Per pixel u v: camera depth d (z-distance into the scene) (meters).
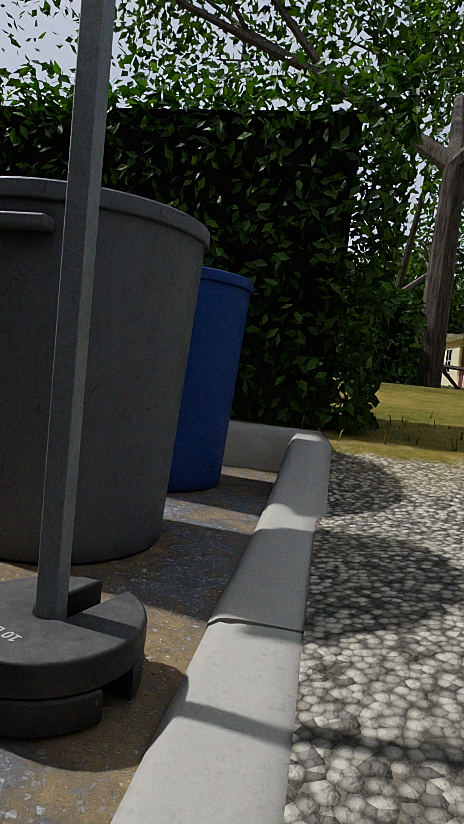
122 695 0.553
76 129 0.525
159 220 0.862
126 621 0.569
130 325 0.872
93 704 0.505
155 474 0.979
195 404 1.448
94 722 0.509
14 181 0.799
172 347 0.950
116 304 0.853
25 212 0.777
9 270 0.825
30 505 0.870
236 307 1.486
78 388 0.550
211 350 1.446
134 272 0.859
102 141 0.540
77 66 0.521
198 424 1.465
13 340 0.837
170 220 0.876
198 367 1.433
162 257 0.887
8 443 0.860
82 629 0.543
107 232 0.828
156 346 0.914
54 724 0.488
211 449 1.517
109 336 0.857
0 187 0.805
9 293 0.829
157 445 0.966
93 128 0.522
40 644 0.508
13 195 0.802
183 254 0.927
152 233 0.866
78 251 0.532
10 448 0.860
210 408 1.481
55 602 0.559
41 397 0.845
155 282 0.887
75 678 0.491
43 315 0.828
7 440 0.859
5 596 0.597
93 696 0.505
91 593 0.655
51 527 0.555
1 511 0.877
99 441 0.879
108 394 0.873
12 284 0.826
